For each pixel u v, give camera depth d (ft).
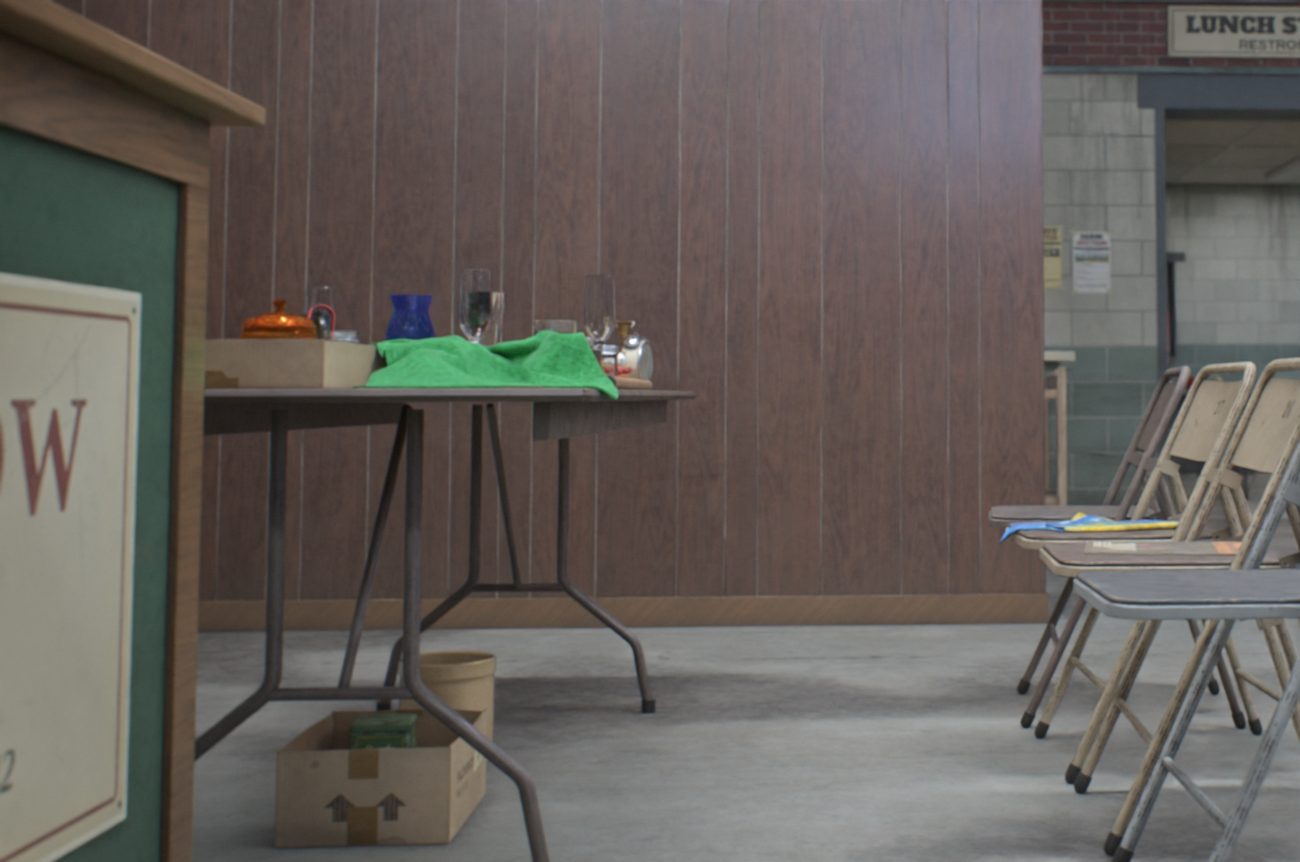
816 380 18.176
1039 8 18.584
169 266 6.659
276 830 9.151
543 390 7.905
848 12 18.463
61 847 5.679
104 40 5.560
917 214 18.357
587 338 9.405
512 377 8.963
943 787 10.544
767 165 18.302
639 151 18.235
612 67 18.280
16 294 5.359
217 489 17.753
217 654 16.071
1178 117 33.646
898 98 18.430
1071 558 9.339
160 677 6.577
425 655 11.633
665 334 18.120
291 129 18.045
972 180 18.415
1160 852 9.033
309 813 9.170
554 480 17.952
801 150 18.333
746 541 18.021
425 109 18.138
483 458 17.926
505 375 8.954
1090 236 32.368
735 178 18.273
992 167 18.437
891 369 18.229
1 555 5.265
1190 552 9.505
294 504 17.786
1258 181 53.120
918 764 11.204
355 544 17.793
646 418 12.239
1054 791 10.431
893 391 18.214
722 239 18.221
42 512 5.537
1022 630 17.592
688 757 11.437
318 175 18.028
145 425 6.430
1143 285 32.371
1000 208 18.412
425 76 18.162
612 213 18.175
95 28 5.492
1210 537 10.892
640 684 13.061
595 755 11.508
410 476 8.469
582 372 9.258
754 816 9.827
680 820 9.738
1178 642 16.712
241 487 17.768
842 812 9.917
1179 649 16.252
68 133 5.693
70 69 5.707
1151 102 32.602
